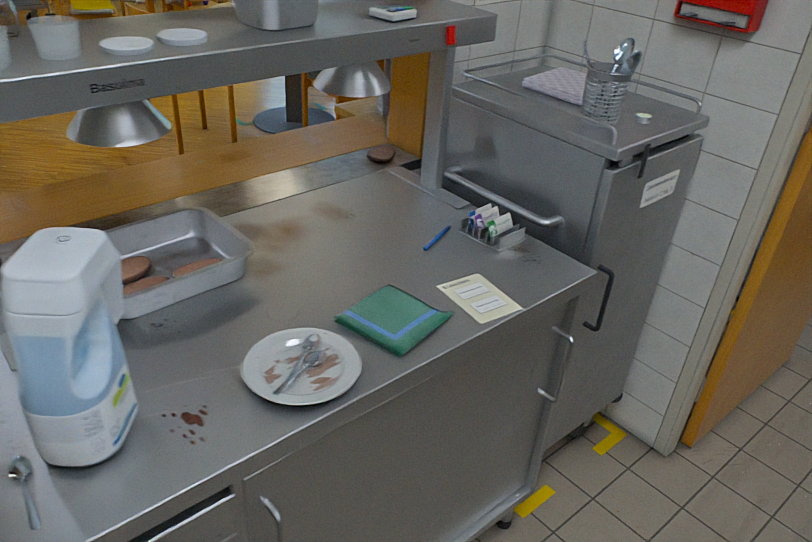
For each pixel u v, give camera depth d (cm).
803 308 250.7
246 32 119.6
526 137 166.7
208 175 179.5
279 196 171.6
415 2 152.1
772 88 165.6
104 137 111.4
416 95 190.1
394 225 162.2
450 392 139.1
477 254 152.9
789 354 274.2
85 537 86.3
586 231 161.8
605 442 232.3
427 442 137.9
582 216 161.2
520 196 174.5
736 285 190.6
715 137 180.3
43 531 86.6
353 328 125.4
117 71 99.5
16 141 418.8
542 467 221.2
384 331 124.6
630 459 226.5
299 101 463.8
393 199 174.1
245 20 123.1
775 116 167.1
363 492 130.0
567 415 200.1
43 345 84.6
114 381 94.8
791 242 196.0
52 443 90.9
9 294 83.0
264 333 123.9
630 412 234.0
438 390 131.3
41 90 93.9
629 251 176.1
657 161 162.9
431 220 165.5
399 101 196.6
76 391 87.6
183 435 101.7
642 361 223.0
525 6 198.3
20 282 82.9
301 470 113.2
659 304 210.8
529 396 166.3
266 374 113.4
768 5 160.4
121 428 97.6
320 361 116.4
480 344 129.6
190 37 110.8
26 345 84.6
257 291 135.2
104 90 99.4
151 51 105.7
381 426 123.5
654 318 213.9
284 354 118.1
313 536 125.2
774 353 253.0
